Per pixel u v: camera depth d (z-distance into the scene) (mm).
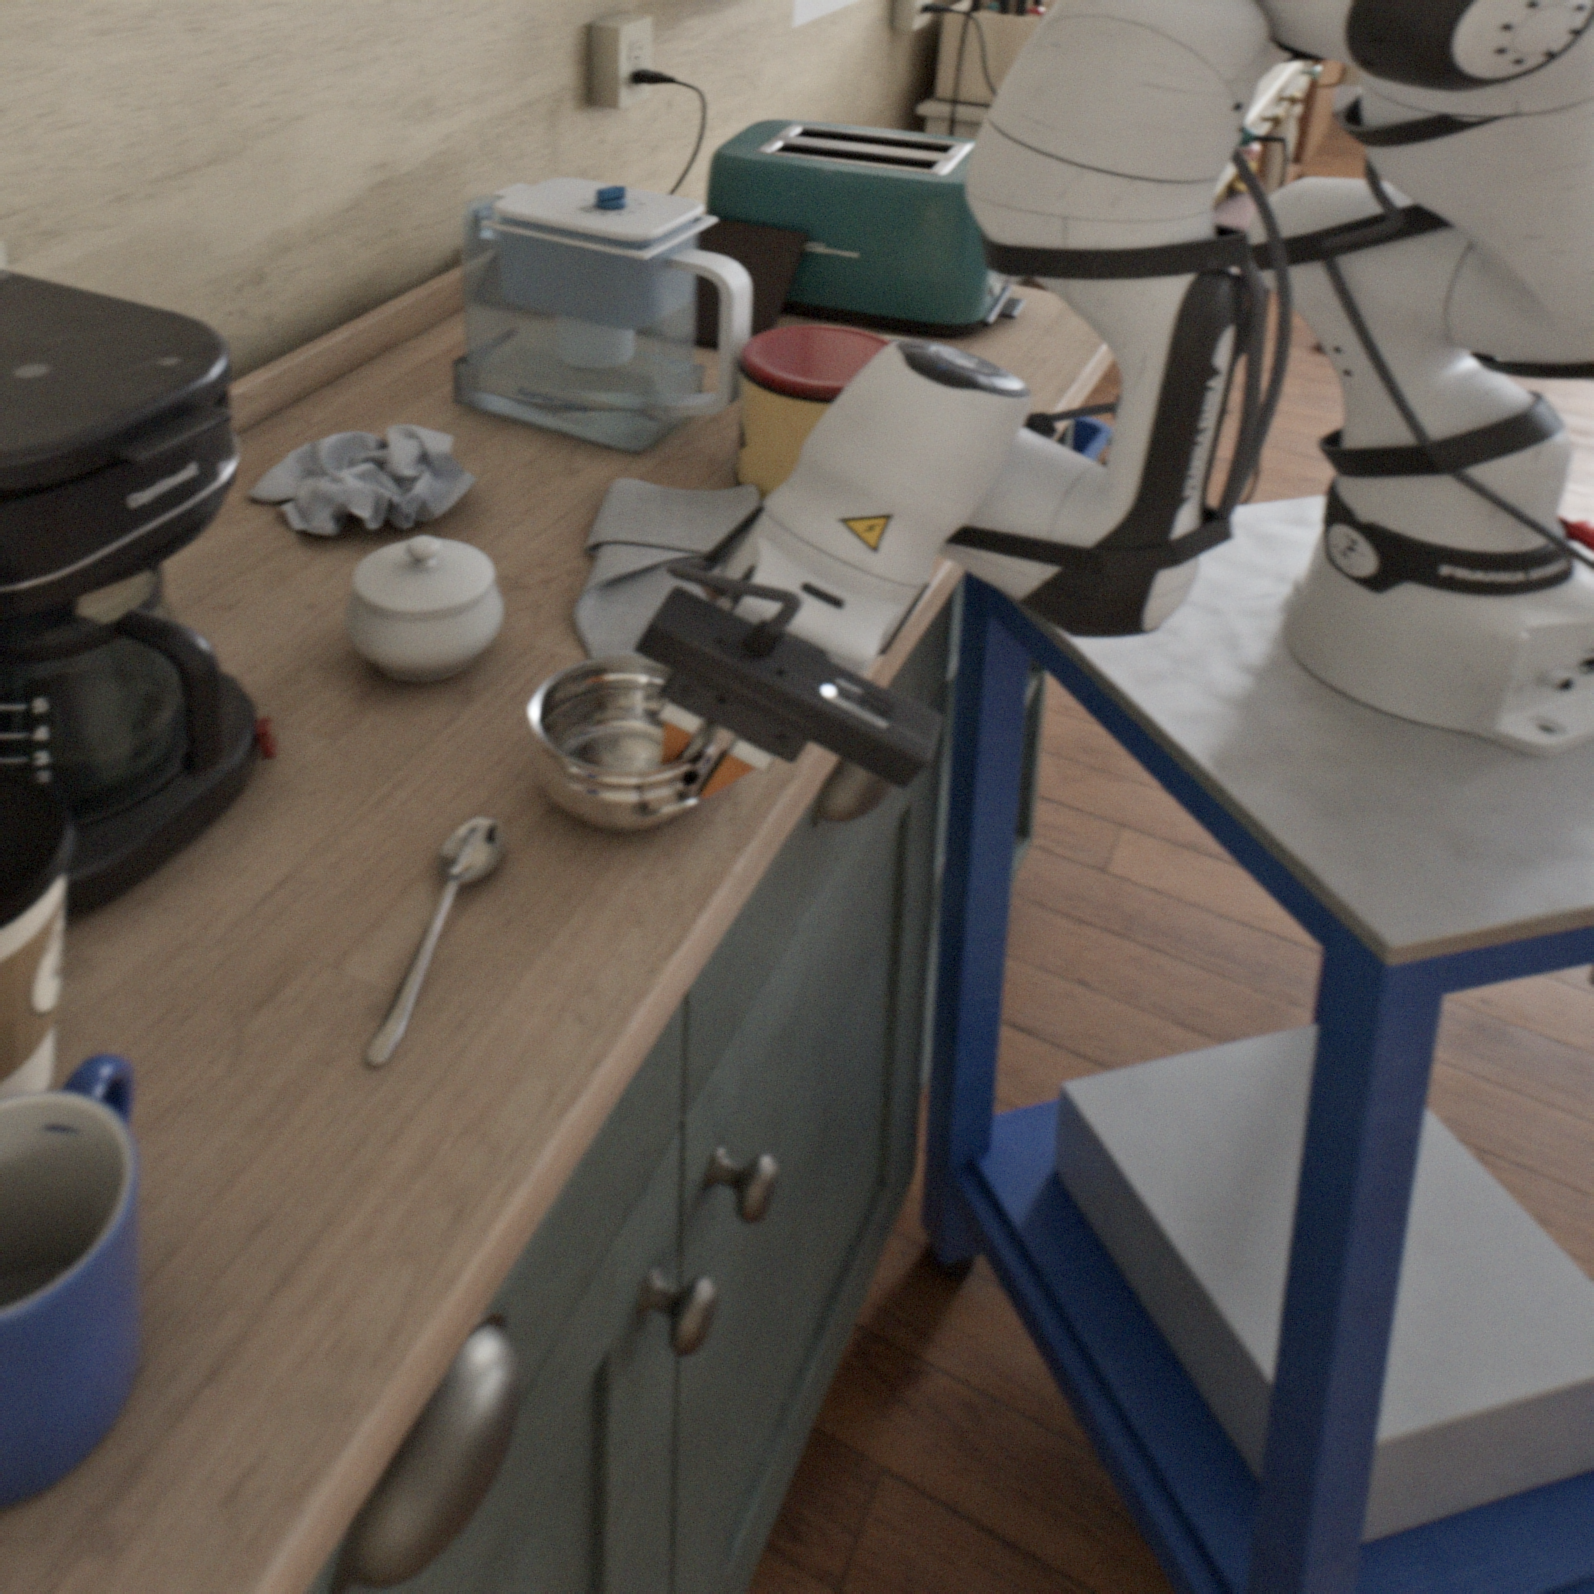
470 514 1135
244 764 852
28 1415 551
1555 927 879
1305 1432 980
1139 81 741
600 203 1205
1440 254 947
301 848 828
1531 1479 1162
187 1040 724
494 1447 666
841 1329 1253
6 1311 535
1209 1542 1130
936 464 787
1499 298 919
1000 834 1261
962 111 2582
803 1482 1275
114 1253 560
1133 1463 1180
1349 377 1005
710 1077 903
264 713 928
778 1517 1255
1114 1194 1277
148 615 792
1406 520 997
